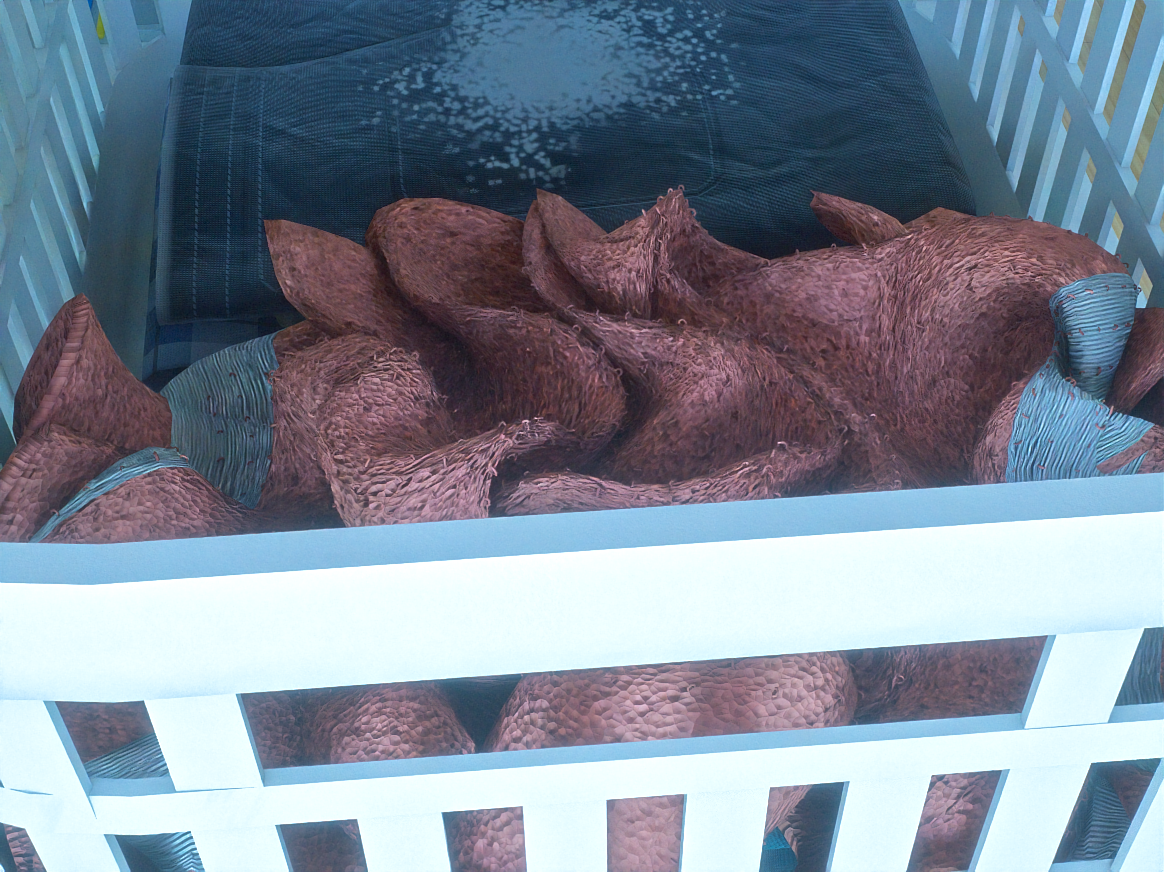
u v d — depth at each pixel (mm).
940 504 373
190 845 463
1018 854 456
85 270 749
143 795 409
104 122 819
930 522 370
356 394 549
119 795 409
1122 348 612
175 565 363
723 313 605
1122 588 378
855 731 420
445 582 365
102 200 793
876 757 421
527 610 369
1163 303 640
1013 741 422
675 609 371
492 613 368
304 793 413
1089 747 425
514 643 374
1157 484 377
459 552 365
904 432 617
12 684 374
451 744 484
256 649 369
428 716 493
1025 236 611
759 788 427
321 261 630
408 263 651
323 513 590
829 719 476
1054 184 736
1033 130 758
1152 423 567
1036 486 376
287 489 592
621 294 618
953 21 854
